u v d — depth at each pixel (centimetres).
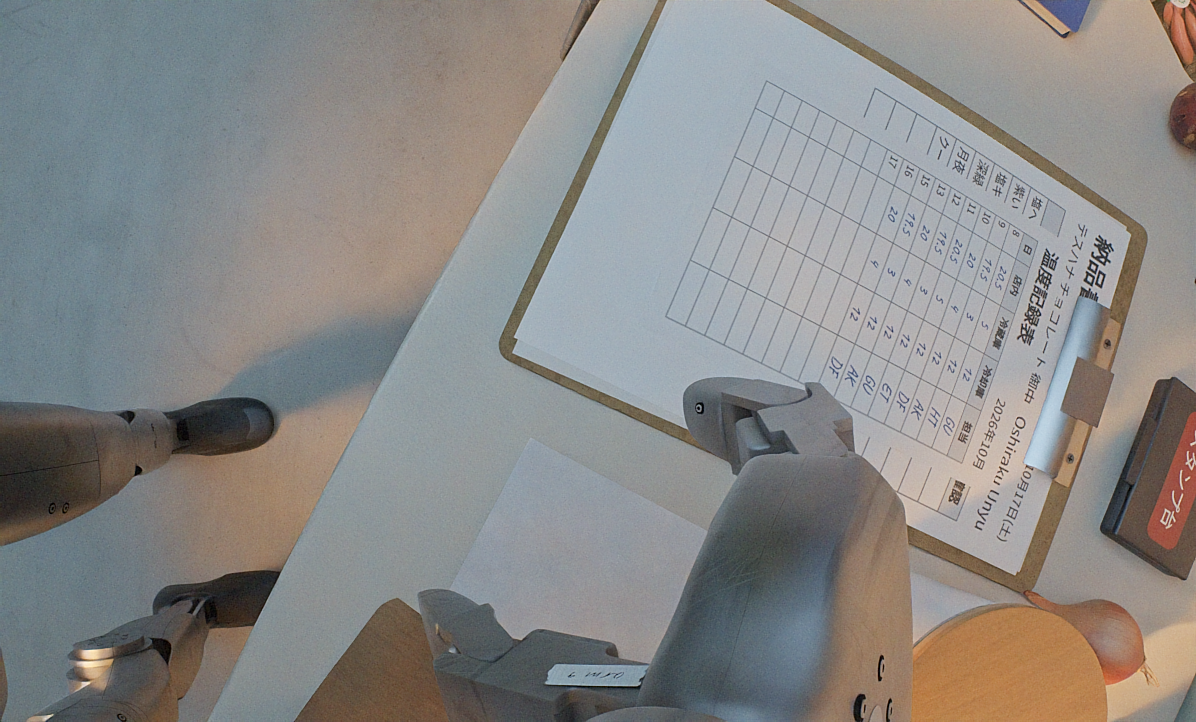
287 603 38.5
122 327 113.0
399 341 119.3
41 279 111.1
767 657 14.6
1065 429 44.0
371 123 119.5
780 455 19.6
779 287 42.3
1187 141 45.9
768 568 16.0
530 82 123.4
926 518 43.3
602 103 41.6
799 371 42.3
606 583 40.9
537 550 40.4
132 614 111.9
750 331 42.0
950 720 28.7
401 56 120.5
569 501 40.7
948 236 44.0
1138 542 44.3
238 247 116.1
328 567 38.9
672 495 41.6
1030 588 44.5
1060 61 46.3
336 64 118.9
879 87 43.7
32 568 109.6
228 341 115.5
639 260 41.2
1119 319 46.0
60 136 112.0
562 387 40.9
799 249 42.5
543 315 40.4
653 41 41.8
